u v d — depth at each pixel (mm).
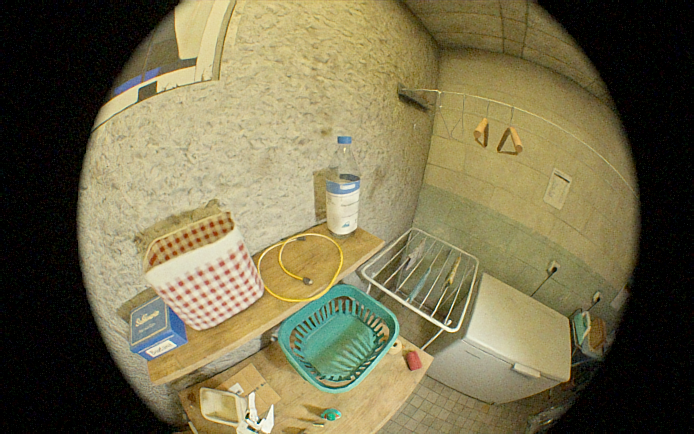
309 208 478
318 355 541
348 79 364
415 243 1388
